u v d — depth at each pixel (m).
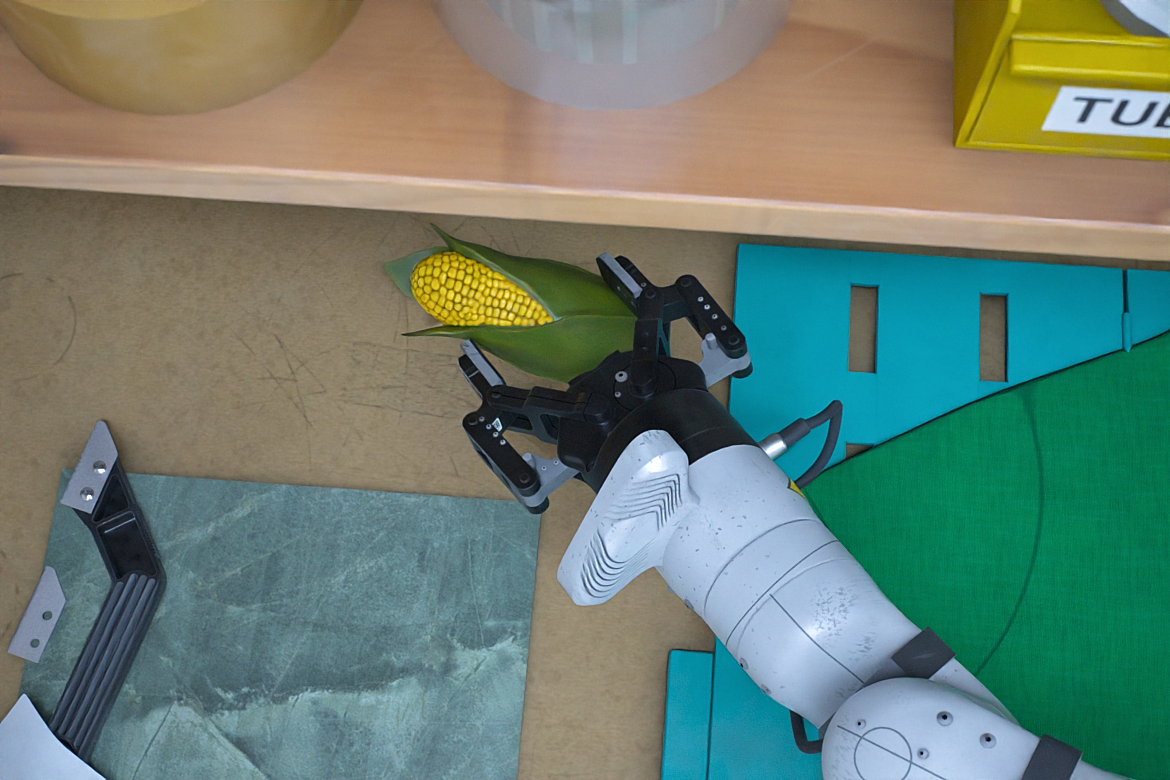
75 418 0.959
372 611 0.916
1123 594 0.899
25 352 0.973
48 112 0.438
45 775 0.872
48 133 0.435
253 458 0.949
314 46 0.436
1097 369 0.943
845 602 0.684
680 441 0.744
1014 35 0.377
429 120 0.435
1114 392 0.938
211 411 0.959
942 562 0.906
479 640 0.909
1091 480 0.920
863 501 0.919
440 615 0.914
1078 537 0.909
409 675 0.904
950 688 0.641
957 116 0.425
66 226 1.000
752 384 0.947
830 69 0.438
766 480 0.730
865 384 0.946
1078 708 0.878
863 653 0.695
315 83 0.439
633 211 0.435
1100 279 0.964
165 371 0.968
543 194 0.430
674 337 0.970
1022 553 0.907
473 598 0.917
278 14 0.412
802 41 0.441
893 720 0.627
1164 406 0.934
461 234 0.994
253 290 0.984
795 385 0.946
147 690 0.903
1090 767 0.610
